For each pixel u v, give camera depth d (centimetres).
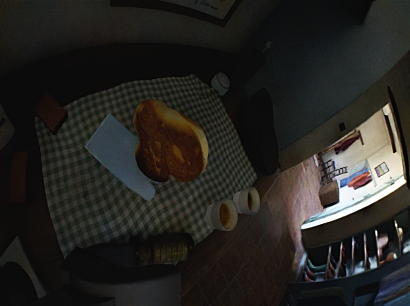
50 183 20.5
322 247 186.6
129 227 27.6
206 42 53.6
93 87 32.2
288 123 58.2
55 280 15.1
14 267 8.5
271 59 56.6
